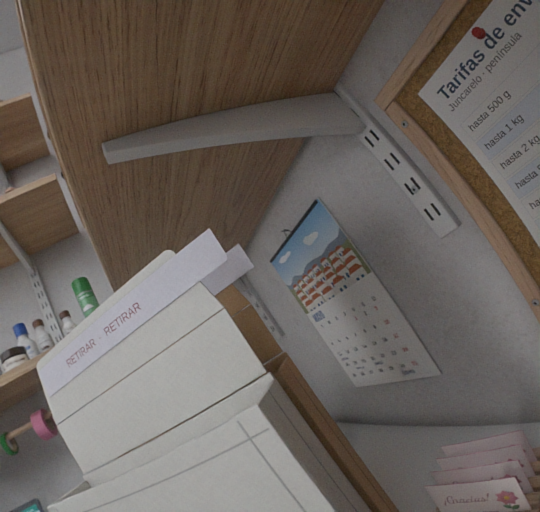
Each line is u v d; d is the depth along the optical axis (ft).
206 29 0.507
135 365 0.588
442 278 1.003
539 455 0.599
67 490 1.685
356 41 0.781
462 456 0.713
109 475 0.575
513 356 0.861
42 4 0.290
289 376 0.617
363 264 1.283
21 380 1.466
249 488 0.386
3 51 3.090
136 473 0.421
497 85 0.576
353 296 1.424
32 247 2.201
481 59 0.574
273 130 0.780
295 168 1.381
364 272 1.298
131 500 0.419
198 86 0.635
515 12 0.454
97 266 2.485
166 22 0.446
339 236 1.329
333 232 1.349
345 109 0.941
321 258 1.498
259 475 0.385
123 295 0.608
